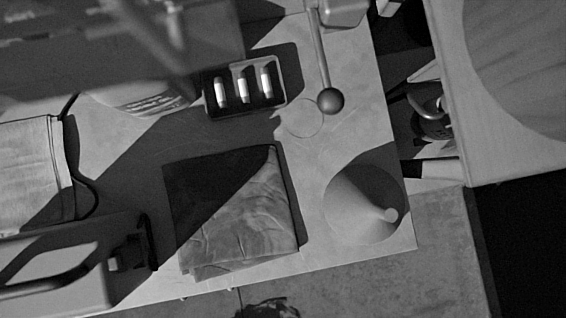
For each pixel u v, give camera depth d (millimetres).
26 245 423
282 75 565
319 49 452
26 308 419
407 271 1379
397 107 996
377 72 588
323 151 580
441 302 1373
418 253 1383
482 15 368
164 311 1368
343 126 583
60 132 570
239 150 573
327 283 1376
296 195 577
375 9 620
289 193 577
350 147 581
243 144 581
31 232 459
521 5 311
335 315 1369
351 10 434
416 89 729
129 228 504
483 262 1480
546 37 297
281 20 592
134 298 567
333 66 588
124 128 581
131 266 451
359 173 544
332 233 574
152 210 574
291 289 1374
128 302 567
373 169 552
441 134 645
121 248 440
